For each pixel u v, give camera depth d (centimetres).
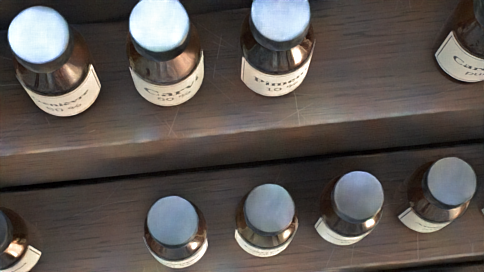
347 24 52.3
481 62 47.6
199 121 51.1
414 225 58.6
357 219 52.6
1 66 51.4
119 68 51.6
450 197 52.9
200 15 52.2
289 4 43.7
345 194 52.8
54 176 59.2
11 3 48.5
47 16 43.3
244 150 57.8
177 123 51.1
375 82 51.7
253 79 48.5
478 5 44.5
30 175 58.1
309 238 60.7
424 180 53.5
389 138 58.9
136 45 43.4
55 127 50.9
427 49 52.1
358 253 60.5
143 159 57.2
